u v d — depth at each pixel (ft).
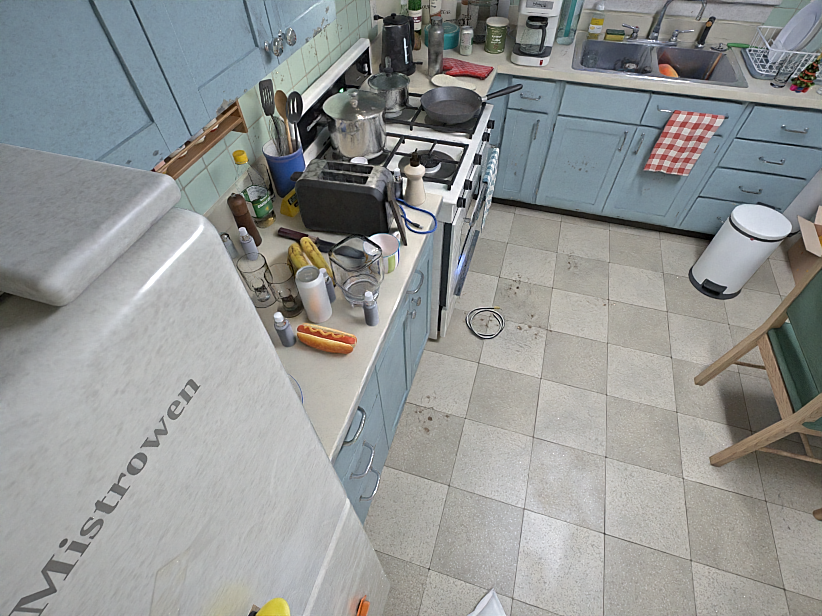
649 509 5.359
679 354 6.824
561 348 6.920
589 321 7.266
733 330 7.116
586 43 7.564
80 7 1.706
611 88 6.763
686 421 6.100
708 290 7.623
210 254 0.639
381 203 3.862
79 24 1.716
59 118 1.723
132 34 1.912
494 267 8.113
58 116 1.717
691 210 7.857
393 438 5.982
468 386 6.494
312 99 4.882
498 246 8.487
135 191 0.552
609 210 8.352
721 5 7.009
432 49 6.255
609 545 5.108
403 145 5.509
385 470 5.700
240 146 4.323
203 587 0.835
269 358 0.885
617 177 7.795
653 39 7.344
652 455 5.793
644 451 5.830
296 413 1.085
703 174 7.366
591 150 7.585
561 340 7.020
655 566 4.966
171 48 2.122
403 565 4.997
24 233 0.500
